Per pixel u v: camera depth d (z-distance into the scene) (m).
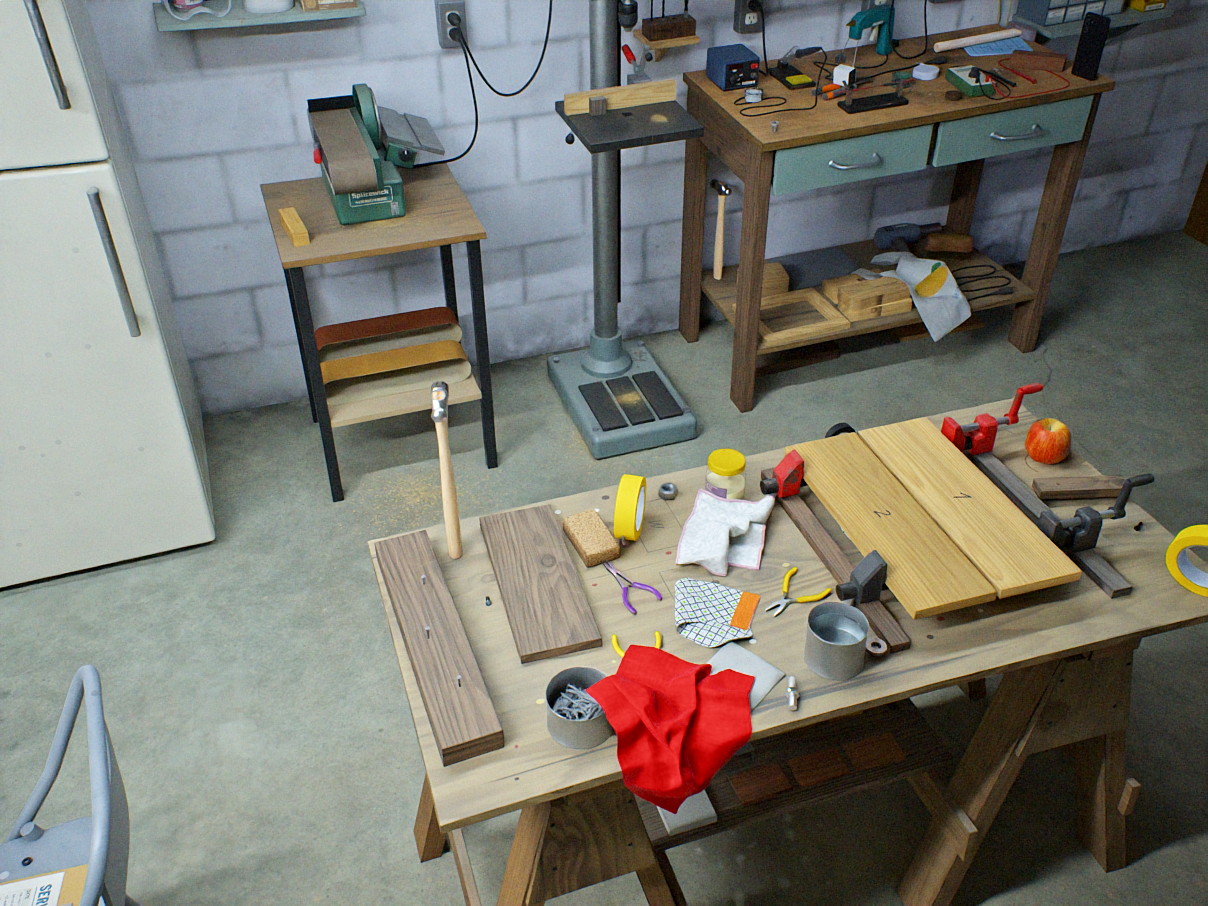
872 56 3.613
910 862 2.316
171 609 2.992
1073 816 2.498
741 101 3.351
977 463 2.223
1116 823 2.304
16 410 2.763
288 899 2.356
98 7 2.970
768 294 3.789
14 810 2.542
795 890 2.355
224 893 2.371
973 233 4.258
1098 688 2.014
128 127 3.135
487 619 1.916
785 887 2.360
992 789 2.110
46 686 2.804
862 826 2.469
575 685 1.763
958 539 1.961
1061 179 3.578
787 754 2.240
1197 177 4.453
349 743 2.645
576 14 3.347
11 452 2.816
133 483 2.960
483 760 1.694
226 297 3.469
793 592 1.961
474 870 2.393
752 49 3.582
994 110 3.300
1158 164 4.359
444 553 2.045
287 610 2.979
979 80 3.297
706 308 4.054
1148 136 4.272
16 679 2.824
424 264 3.612
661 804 1.767
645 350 3.794
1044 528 1.981
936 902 2.260
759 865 2.397
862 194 4.006
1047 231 3.677
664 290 3.955
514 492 3.344
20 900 1.865
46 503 2.916
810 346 3.884
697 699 1.772
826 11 3.596
